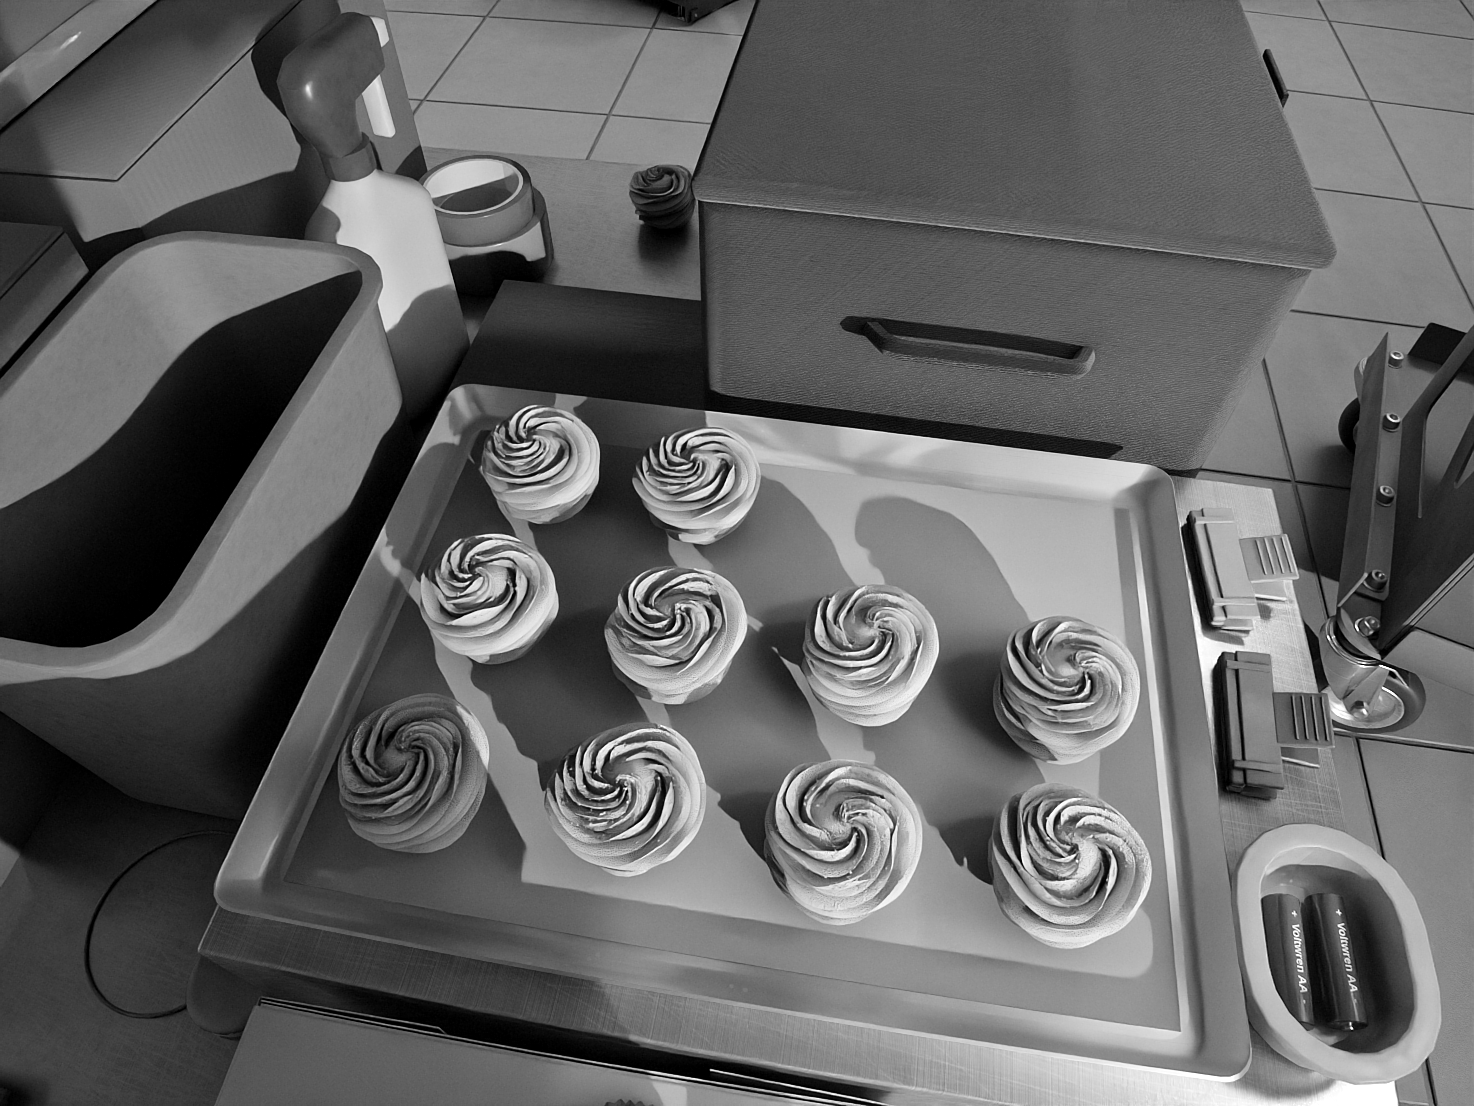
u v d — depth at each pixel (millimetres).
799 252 467
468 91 1489
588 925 379
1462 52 1631
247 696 440
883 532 501
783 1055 353
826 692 406
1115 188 444
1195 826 400
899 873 353
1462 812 780
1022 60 520
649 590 426
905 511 510
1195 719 423
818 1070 351
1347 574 762
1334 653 750
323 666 433
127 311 515
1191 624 448
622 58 1556
